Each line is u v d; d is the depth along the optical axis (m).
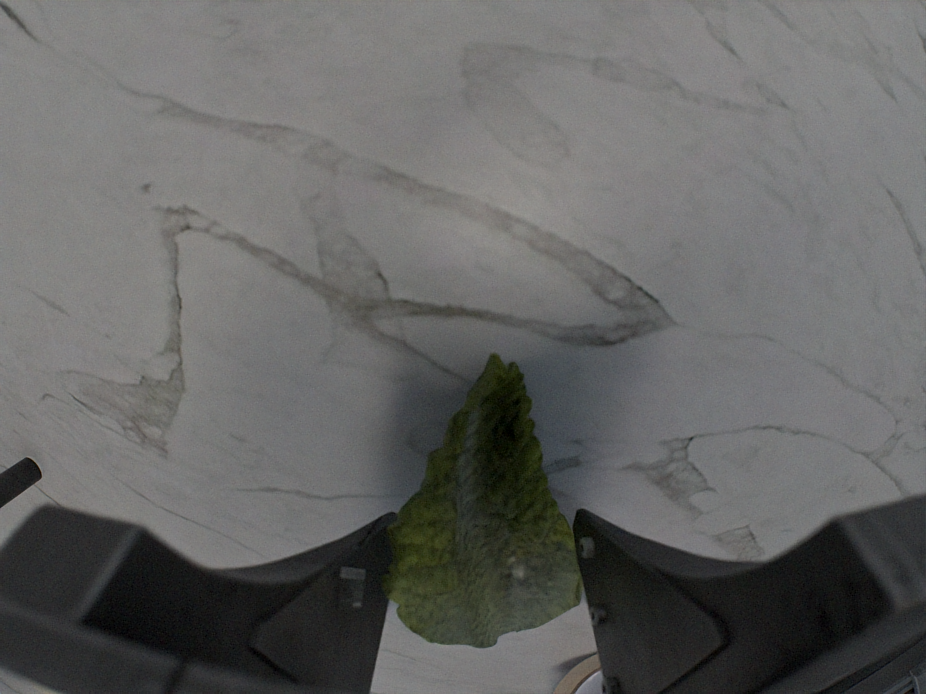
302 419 0.142
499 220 0.121
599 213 0.120
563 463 0.147
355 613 0.089
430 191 0.119
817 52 0.098
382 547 0.115
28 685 0.271
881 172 0.110
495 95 0.109
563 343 0.133
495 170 0.117
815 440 0.146
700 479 0.151
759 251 0.122
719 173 0.114
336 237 0.123
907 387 0.138
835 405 0.141
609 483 0.150
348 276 0.127
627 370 0.136
